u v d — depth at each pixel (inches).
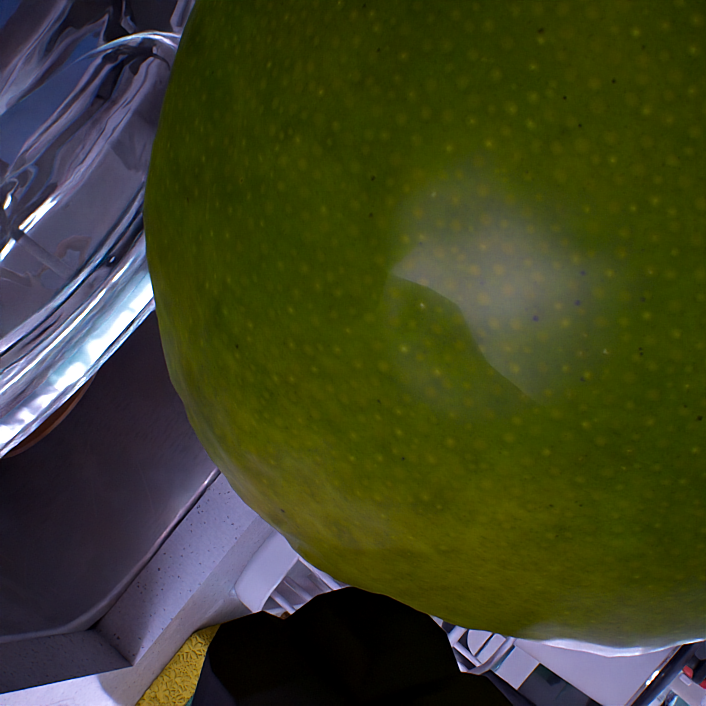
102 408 40.12
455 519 3.82
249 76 3.84
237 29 3.92
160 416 39.83
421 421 3.70
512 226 3.47
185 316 4.15
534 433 3.62
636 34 3.33
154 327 39.99
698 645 57.10
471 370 3.61
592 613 4.05
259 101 3.78
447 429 3.69
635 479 3.66
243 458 4.13
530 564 3.88
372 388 3.72
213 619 42.71
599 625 4.11
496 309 3.53
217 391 4.06
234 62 3.91
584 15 3.35
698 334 3.46
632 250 3.42
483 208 3.48
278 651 4.79
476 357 3.59
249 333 3.87
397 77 3.50
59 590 39.06
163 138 4.22
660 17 3.32
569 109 3.39
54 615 38.38
